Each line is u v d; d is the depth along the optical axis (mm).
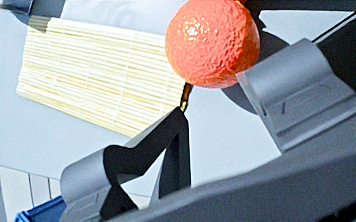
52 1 381
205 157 326
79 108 367
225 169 319
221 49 219
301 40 76
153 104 334
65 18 375
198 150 328
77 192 91
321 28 269
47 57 380
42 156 416
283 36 283
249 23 227
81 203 88
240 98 306
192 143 329
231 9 223
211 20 217
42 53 382
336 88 63
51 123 402
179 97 319
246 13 232
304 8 272
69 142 393
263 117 121
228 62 224
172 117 144
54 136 402
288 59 74
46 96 384
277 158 58
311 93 68
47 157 412
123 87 345
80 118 372
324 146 52
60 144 399
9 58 424
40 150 416
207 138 323
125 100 346
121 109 347
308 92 69
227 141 315
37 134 415
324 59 69
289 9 278
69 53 367
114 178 90
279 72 73
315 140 55
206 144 324
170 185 125
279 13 282
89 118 365
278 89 73
